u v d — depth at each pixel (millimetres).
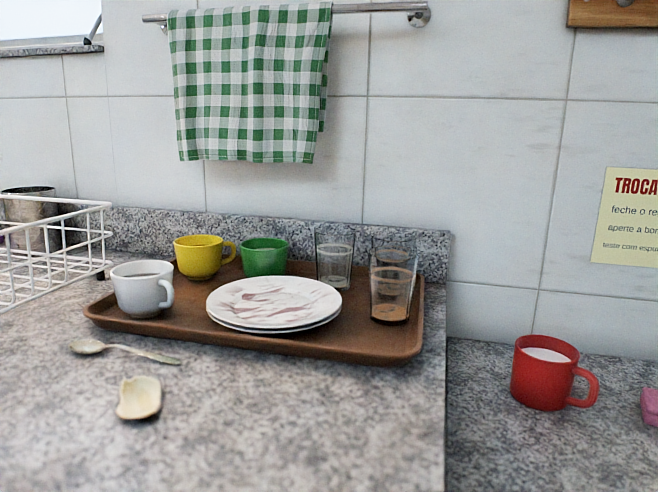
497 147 699
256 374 474
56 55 854
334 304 596
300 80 681
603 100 645
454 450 510
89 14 911
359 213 782
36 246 846
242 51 701
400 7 627
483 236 739
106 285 716
